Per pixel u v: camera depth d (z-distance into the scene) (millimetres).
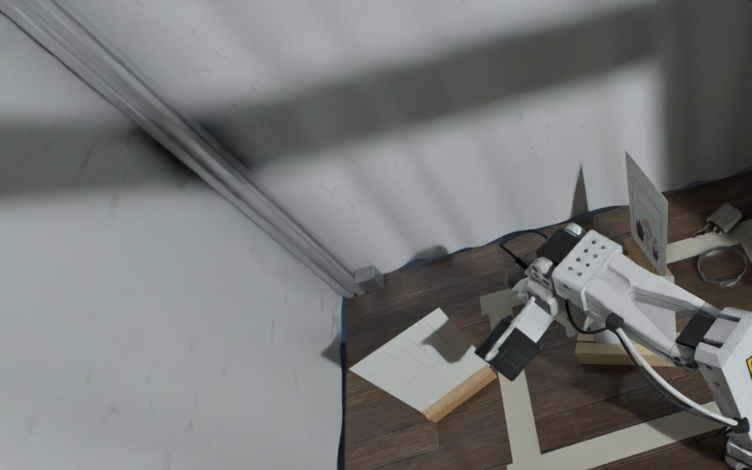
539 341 391
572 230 353
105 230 366
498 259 685
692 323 333
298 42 425
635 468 523
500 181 620
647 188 523
